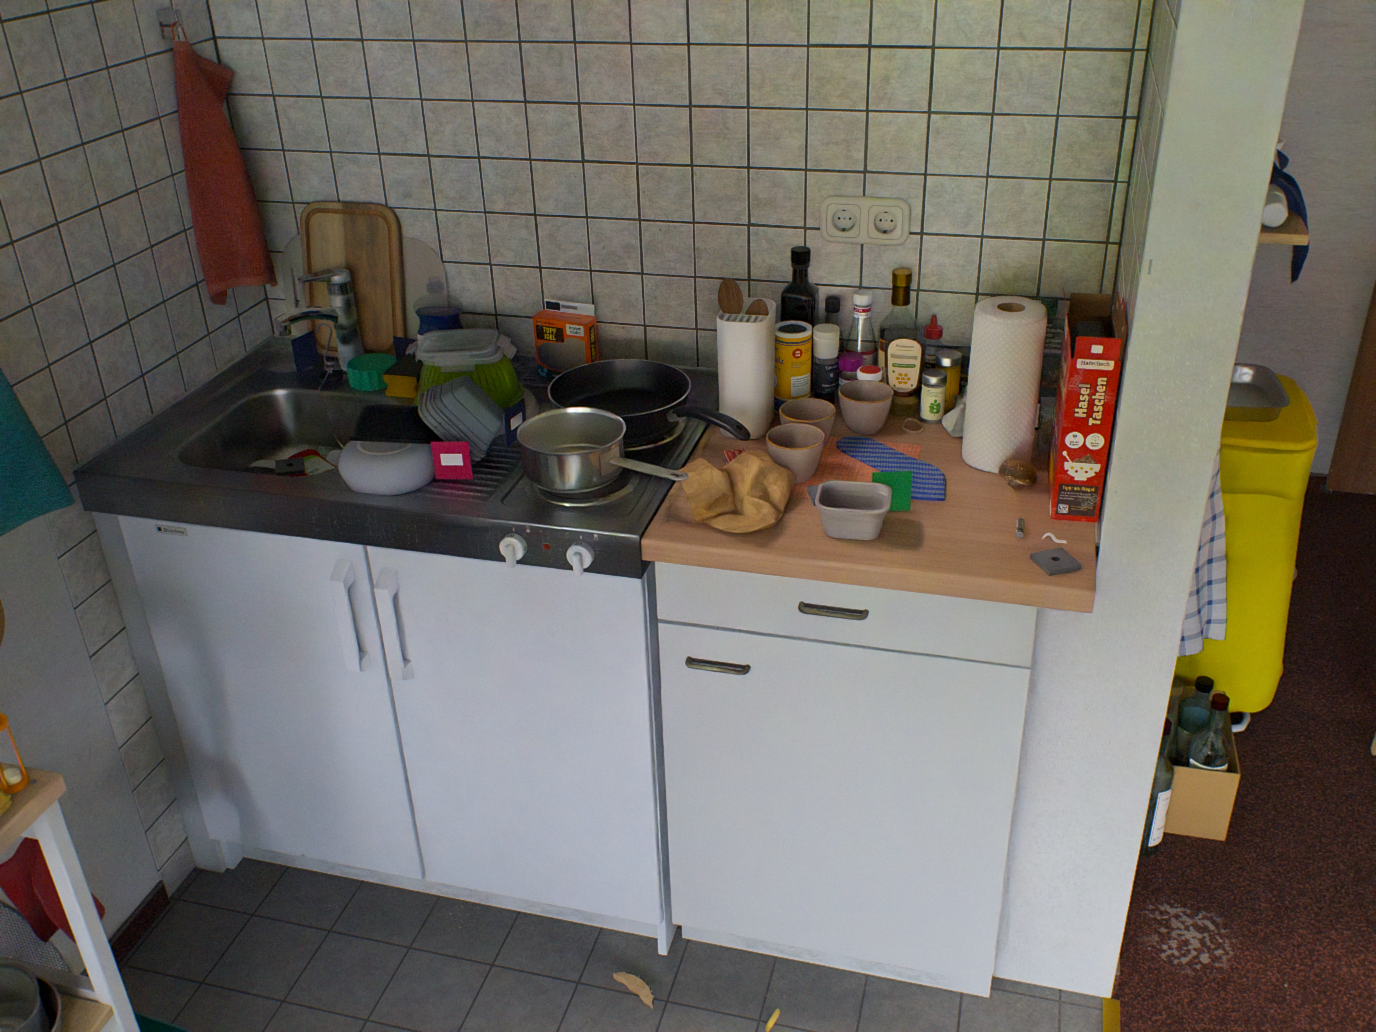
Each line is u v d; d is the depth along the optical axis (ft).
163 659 7.381
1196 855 8.137
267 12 7.447
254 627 7.053
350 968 7.550
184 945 7.744
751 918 7.149
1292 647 10.064
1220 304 5.203
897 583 5.774
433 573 6.514
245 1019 7.252
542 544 6.214
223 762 7.680
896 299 7.070
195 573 6.974
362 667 6.857
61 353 6.681
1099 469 5.913
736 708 6.447
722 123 7.040
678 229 7.409
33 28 6.270
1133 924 7.659
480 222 7.730
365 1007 7.299
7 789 4.751
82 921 5.116
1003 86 6.558
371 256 7.919
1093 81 6.431
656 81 7.028
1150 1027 7.018
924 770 6.315
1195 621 7.788
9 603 6.512
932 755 6.256
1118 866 6.730
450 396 6.597
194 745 7.676
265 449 7.860
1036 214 6.821
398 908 7.952
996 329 6.151
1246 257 5.088
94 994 5.373
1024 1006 7.165
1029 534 5.974
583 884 7.339
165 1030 7.047
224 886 8.162
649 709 6.579
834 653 6.120
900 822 6.518
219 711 7.467
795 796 6.625
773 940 7.187
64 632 6.918
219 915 7.947
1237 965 7.369
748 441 6.936
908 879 6.691
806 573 5.880
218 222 7.578
